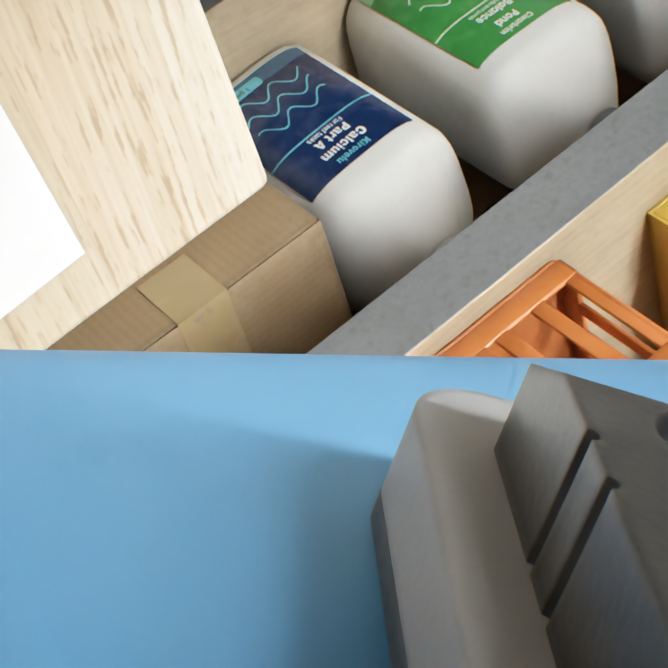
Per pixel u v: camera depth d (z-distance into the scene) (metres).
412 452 0.079
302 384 0.102
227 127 0.425
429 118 1.493
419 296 1.131
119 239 0.421
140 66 0.397
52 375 0.096
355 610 0.080
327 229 1.340
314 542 0.084
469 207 1.412
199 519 0.083
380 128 1.370
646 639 0.056
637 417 0.071
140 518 0.082
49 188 0.398
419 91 1.474
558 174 1.175
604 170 1.167
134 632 0.074
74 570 0.077
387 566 0.077
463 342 1.117
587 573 0.063
